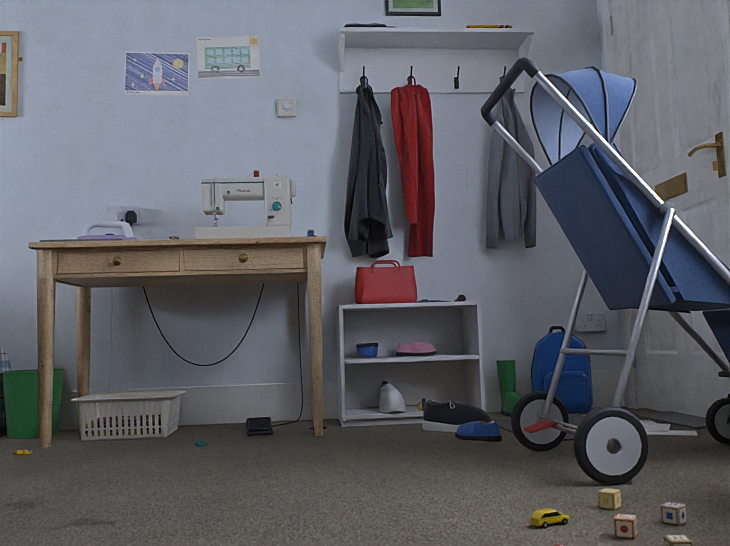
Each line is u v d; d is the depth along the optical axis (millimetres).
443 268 3330
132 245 2627
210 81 3318
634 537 1194
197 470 2001
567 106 1756
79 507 1577
